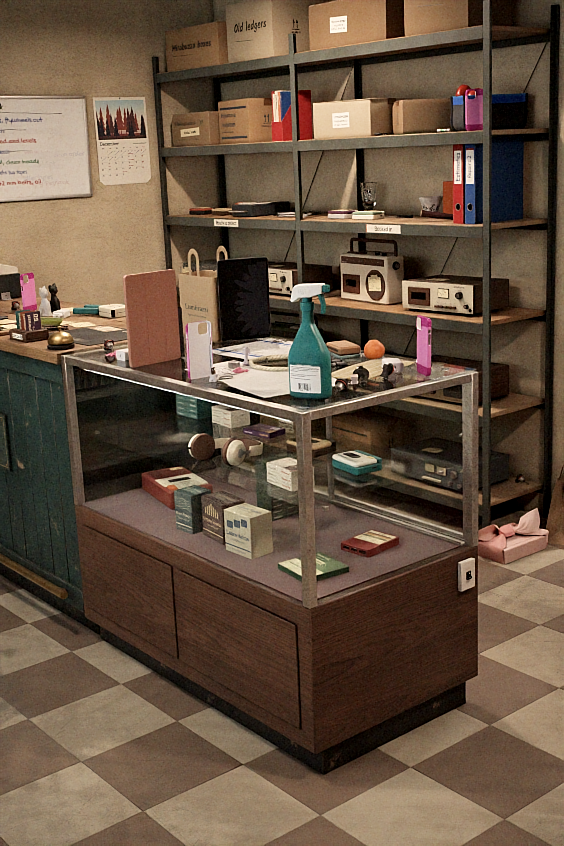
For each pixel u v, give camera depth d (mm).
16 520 3858
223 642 2903
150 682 3260
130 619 3289
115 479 3545
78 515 3443
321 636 2626
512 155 4188
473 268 4613
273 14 4758
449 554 2892
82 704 3146
